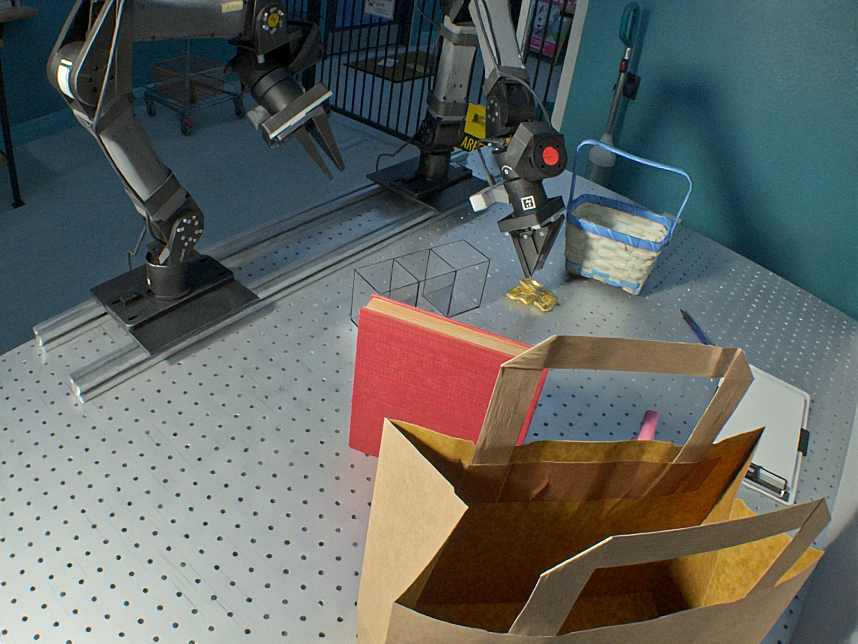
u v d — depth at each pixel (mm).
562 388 887
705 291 1156
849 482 734
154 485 663
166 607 549
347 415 795
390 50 5060
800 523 299
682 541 278
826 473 802
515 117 924
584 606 615
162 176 742
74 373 734
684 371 399
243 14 711
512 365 381
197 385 796
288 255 1060
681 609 552
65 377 766
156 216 762
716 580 467
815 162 1924
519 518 494
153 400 763
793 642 567
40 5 2677
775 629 594
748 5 1839
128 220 2486
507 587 584
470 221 1235
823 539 702
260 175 2929
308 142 818
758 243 2201
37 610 508
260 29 737
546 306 1023
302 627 562
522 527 505
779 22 1794
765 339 1057
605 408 865
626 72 2139
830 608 527
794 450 816
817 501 288
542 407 852
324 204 1162
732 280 1209
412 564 440
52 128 3109
